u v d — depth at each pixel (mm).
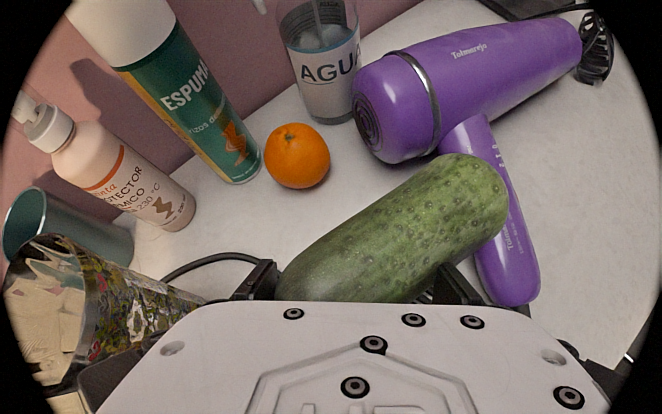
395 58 203
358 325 68
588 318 200
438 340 62
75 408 224
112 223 269
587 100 263
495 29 211
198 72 179
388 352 59
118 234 262
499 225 148
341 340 62
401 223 134
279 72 309
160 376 52
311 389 50
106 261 137
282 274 136
